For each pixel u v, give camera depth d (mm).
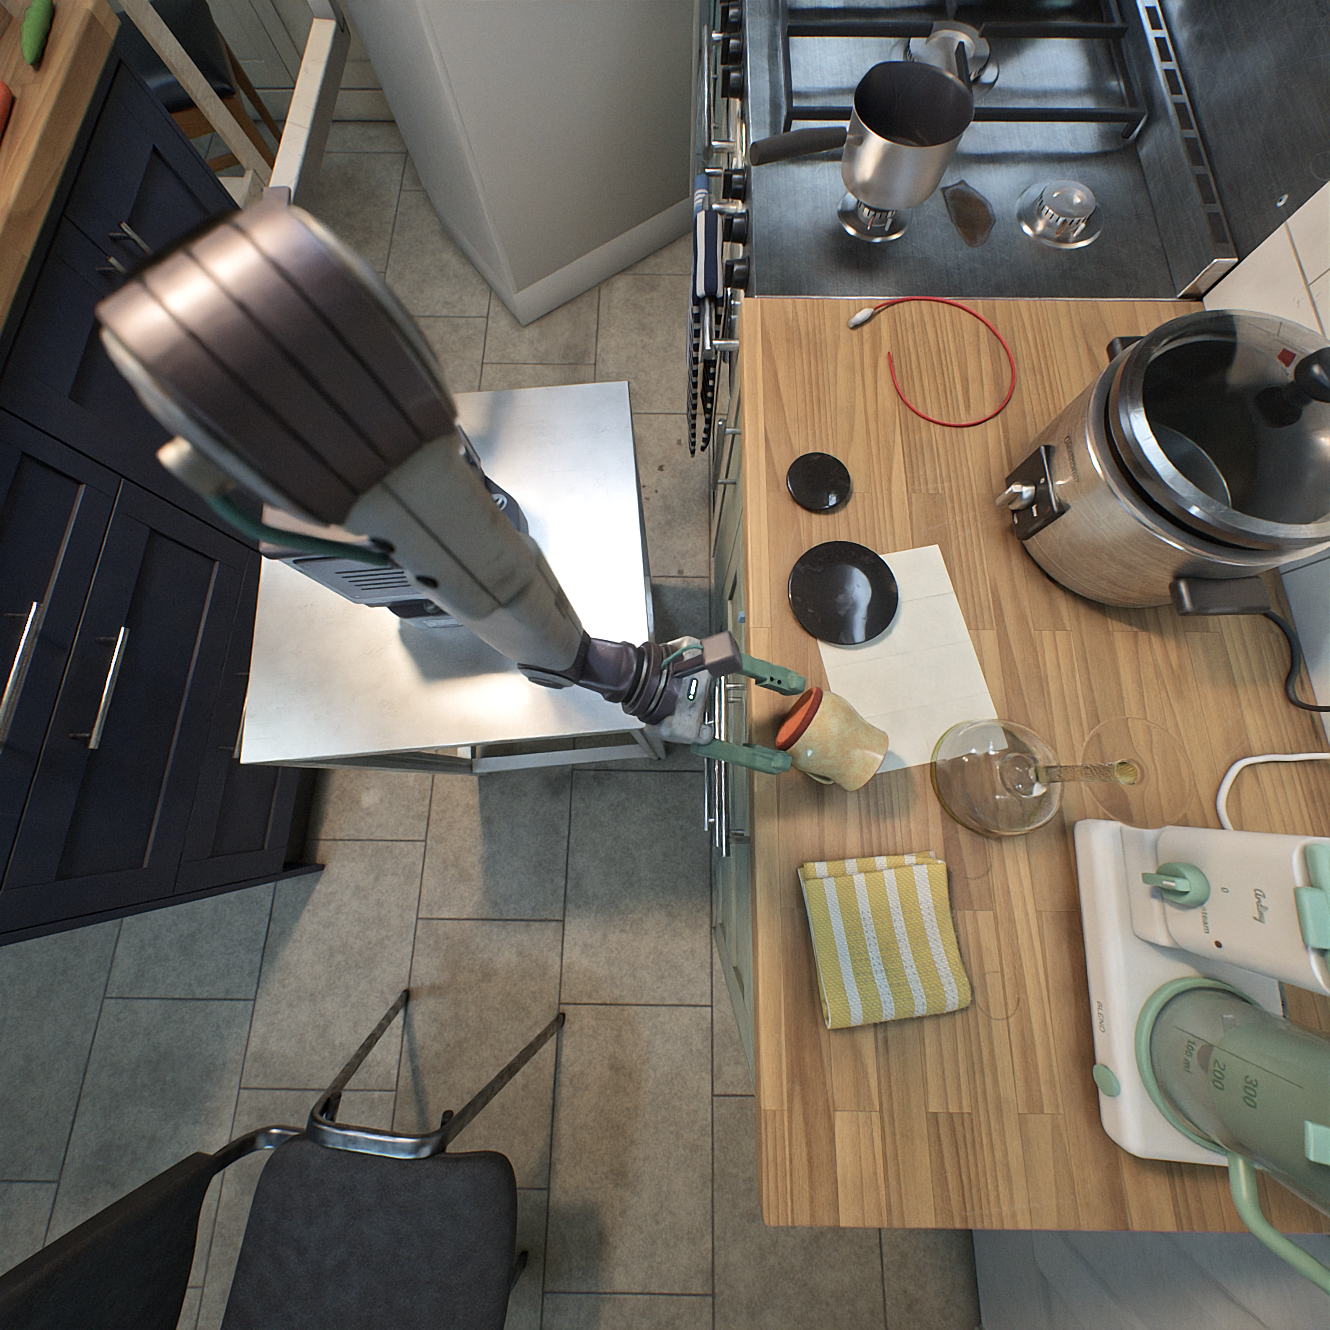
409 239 1843
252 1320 763
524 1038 1257
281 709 652
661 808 1382
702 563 1549
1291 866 327
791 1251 1158
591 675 379
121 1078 1238
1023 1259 990
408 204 1881
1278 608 550
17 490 719
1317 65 536
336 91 510
